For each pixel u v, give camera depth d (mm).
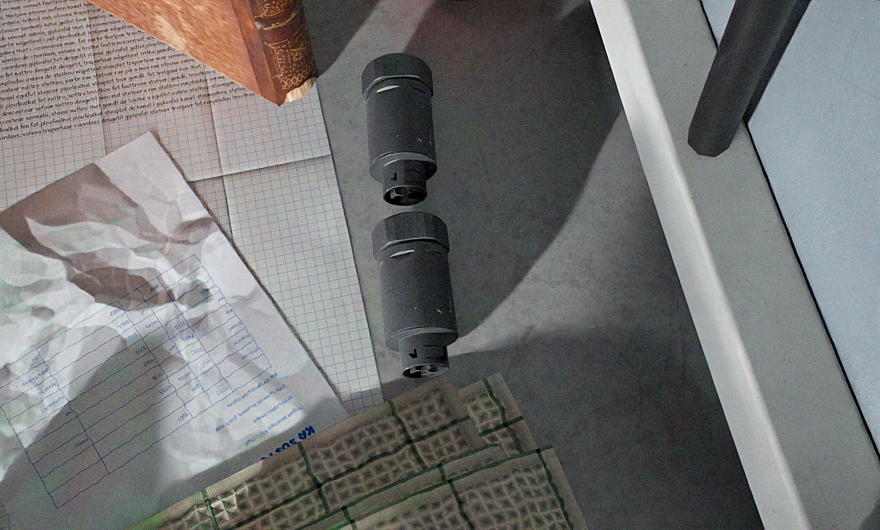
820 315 366
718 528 439
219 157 517
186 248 494
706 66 410
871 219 319
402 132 483
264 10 454
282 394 463
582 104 532
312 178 512
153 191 508
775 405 350
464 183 511
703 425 458
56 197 506
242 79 526
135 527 432
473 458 438
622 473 449
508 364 470
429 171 498
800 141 357
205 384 465
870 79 306
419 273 451
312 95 533
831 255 349
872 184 315
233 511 432
